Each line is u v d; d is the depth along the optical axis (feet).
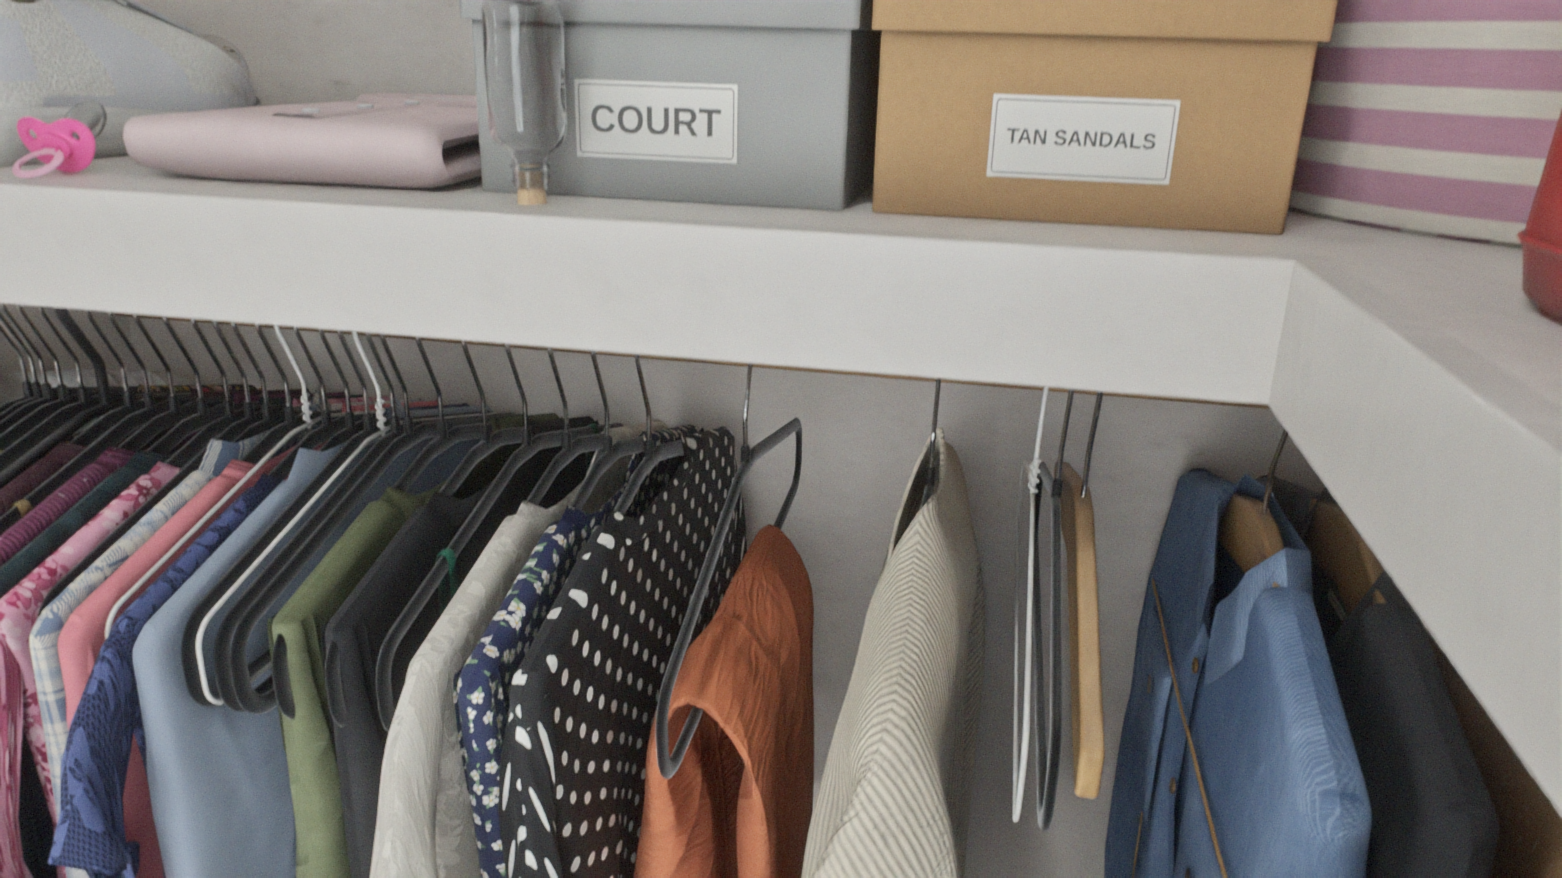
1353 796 1.679
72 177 2.079
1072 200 1.852
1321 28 1.686
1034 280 1.650
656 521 2.485
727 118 1.917
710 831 2.488
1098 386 1.684
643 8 1.870
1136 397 3.140
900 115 1.861
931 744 1.868
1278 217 1.799
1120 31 1.741
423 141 1.967
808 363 1.762
